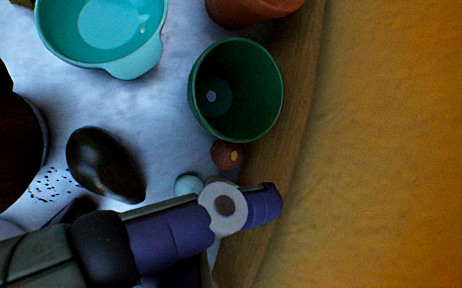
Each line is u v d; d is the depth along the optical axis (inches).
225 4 6.36
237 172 10.84
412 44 5.03
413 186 4.79
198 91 8.69
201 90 8.75
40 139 5.00
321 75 9.68
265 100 7.61
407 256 4.30
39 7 3.49
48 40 4.04
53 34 4.47
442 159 3.99
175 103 8.45
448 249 3.15
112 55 6.10
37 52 5.05
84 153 4.80
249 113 8.19
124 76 5.47
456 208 3.28
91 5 5.28
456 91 3.62
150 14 6.28
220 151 8.48
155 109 8.08
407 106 5.34
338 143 8.21
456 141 3.61
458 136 3.56
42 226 5.95
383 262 5.00
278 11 5.65
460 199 3.23
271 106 7.29
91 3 5.25
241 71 7.91
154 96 7.94
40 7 3.53
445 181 3.79
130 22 6.22
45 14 3.89
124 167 6.04
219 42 5.31
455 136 3.65
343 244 6.79
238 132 7.16
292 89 7.96
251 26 9.38
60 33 4.75
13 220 5.41
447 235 3.32
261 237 8.02
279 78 6.72
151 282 2.39
